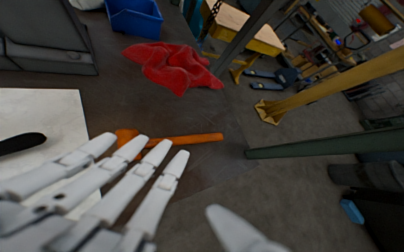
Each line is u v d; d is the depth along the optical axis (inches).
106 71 12.72
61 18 8.14
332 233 65.65
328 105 137.93
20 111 8.87
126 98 12.51
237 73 78.79
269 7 16.10
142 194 10.06
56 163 2.73
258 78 96.38
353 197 77.97
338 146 8.55
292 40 179.90
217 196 47.98
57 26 8.49
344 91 183.22
